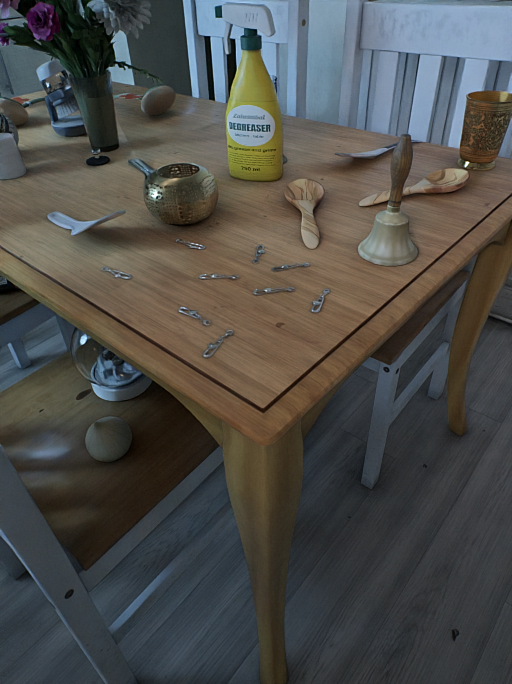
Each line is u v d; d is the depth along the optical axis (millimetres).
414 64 1464
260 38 796
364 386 1551
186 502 1254
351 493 1256
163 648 996
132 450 816
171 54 2540
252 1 1229
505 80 1336
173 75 2598
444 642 985
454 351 1202
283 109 1924
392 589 1068
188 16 1373
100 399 911
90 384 944
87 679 959
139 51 2396
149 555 1149
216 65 1409
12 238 782
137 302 627
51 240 771
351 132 1133
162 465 790
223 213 823
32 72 2371
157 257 716
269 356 536
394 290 626
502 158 968
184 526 1203
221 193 888
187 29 1398
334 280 649
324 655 975
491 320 1786
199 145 1103
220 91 1445
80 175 987
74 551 683
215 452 848
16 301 1178
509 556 1114
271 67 1285
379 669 953
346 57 1144
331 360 532
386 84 1134
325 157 1012
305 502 1241
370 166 962
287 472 566
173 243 747
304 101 1284
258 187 903
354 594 1063
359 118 1661
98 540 695
